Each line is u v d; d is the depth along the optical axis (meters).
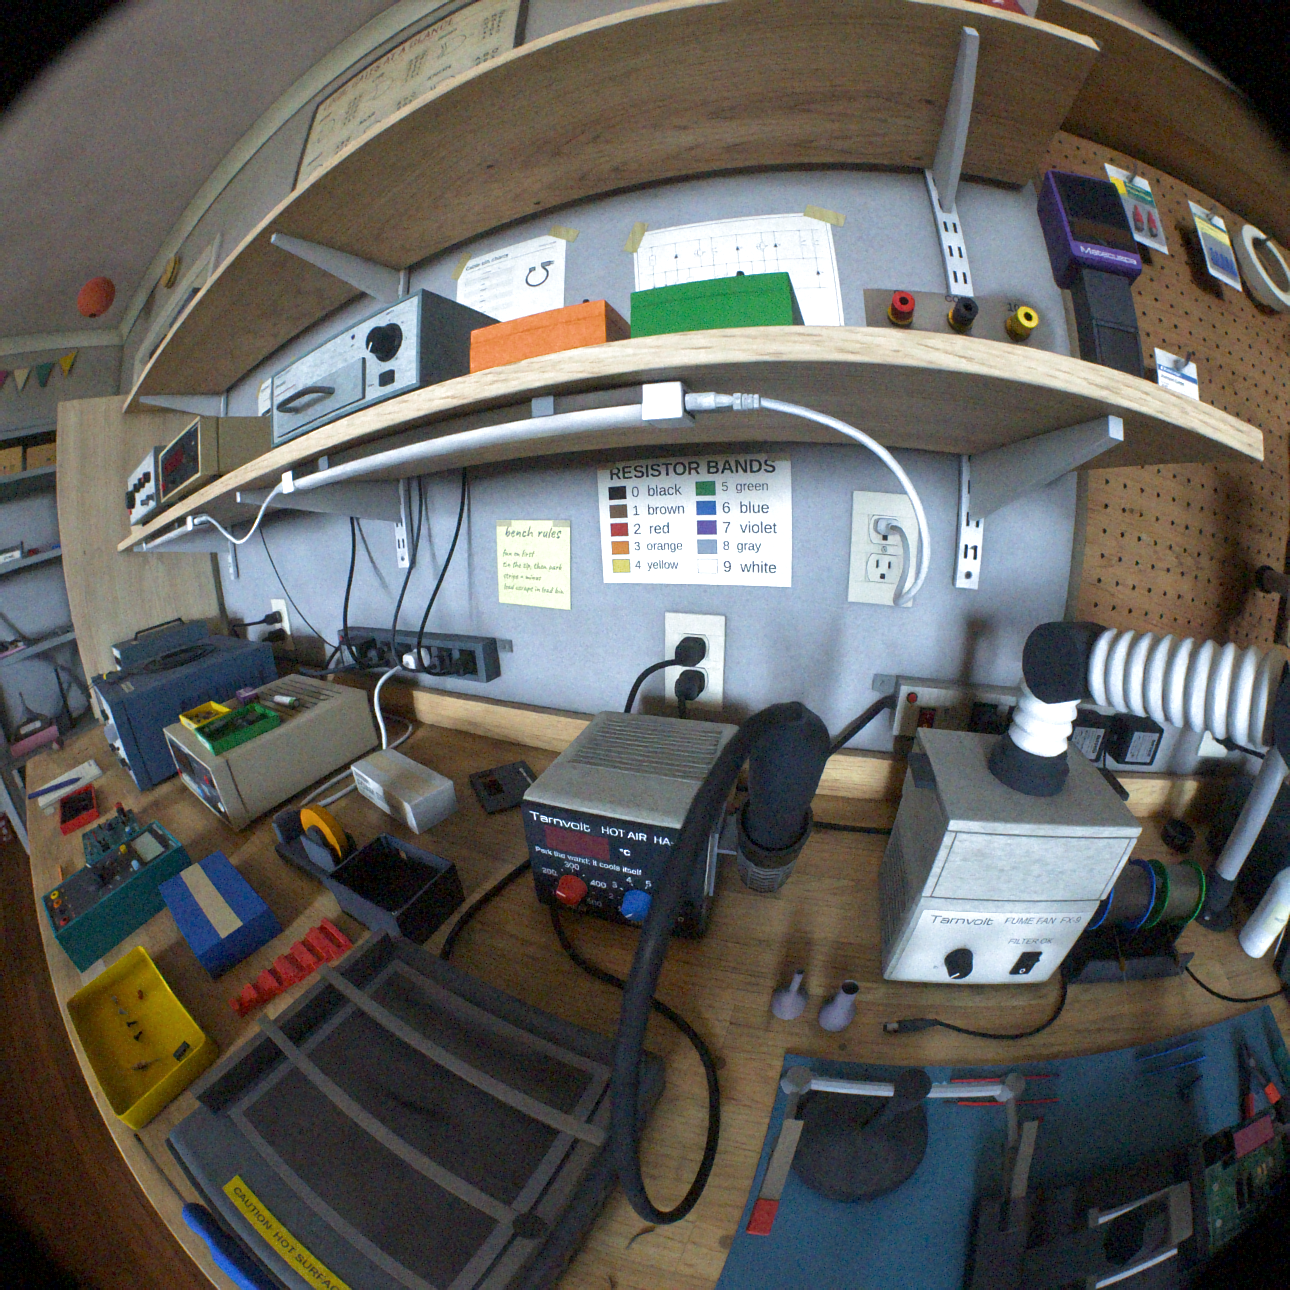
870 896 0.355
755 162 0.309
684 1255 0.108
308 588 0.791
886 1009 0.245
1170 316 0.178
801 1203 0.128
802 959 0.303
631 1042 0.079
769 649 0.509
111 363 1.077
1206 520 0.234
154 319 0.896
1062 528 0.344
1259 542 0.194
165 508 0.456
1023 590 0.381
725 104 0.221
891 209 0.297
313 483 0.340
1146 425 0.122
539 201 0.389
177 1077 0.133
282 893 0.347
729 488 0.470
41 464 0.756
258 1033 0.154
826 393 0.223
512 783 0.550
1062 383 0.127
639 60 0.169
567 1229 0.101
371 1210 0.090
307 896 0.350
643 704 0.589
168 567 0.803
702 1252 0.109
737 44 0.142
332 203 0.296
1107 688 0.166
